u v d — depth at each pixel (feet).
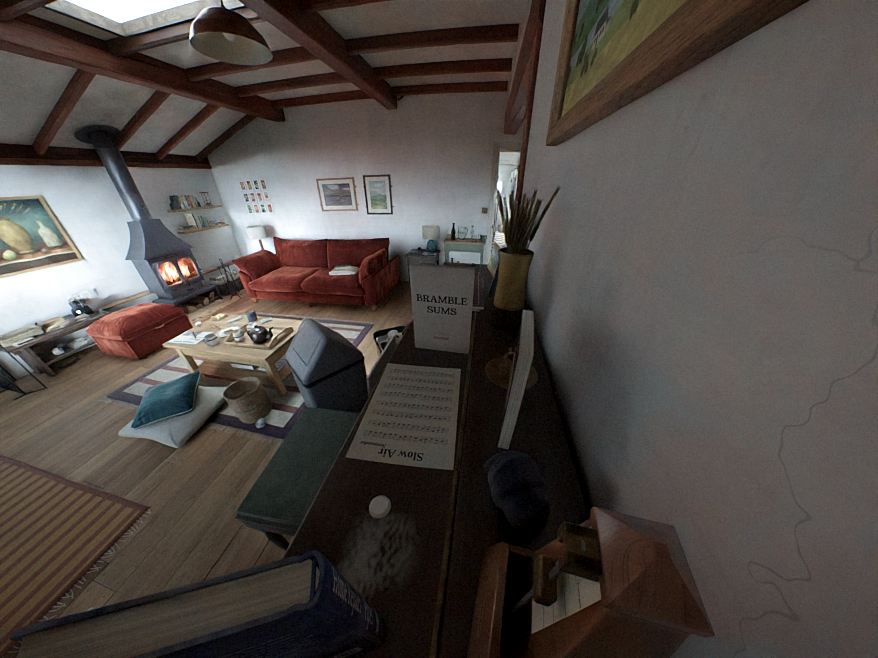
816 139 0.376
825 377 0.355
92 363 7.743
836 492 0.325
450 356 1.985
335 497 1.063
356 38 6.037
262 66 6.656
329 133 11.179
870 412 0.301
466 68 7.377
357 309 11.410
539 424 1.416
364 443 1.305
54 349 7.270
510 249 2.171
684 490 0.604
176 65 6.643
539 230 2.677
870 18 0.301
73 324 7.510
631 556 0.301
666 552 0.288
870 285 0.311
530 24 3.626
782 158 0.430
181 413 5.242
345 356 4.603
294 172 12.353
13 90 5.253
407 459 1.231
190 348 6.087
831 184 0.357
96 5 4.482
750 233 0.492
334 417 4.042
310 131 11.238
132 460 4.863
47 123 6.445
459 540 0.929
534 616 0.554
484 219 12.199
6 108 5.543
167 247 10.095
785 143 0.424
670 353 0.712
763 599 0.393
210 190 13.012
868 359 0.308
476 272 3.828
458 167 11.174
